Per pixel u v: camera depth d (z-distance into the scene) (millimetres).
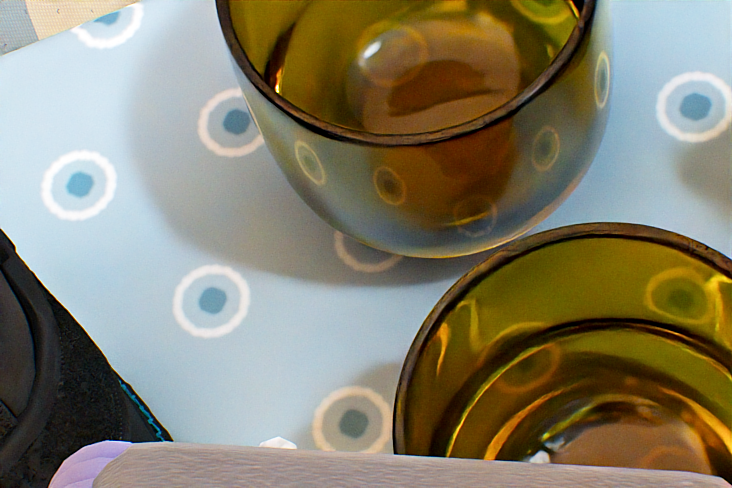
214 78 498
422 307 471
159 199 489
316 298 475
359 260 477
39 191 494
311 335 472
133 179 492
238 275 480
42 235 490
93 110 499
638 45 486
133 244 486
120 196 491
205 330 476
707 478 99
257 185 487
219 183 488
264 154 489
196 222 486
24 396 361
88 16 896
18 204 493
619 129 479
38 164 496
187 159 492
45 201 493
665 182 473
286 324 474
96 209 490
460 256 474
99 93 501
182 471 94
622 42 487
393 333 470
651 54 485
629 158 477
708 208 470
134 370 475
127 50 504
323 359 470
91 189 492
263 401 468
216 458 96
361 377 467
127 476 94
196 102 496
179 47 502
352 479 95
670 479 98
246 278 479
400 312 471
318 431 464
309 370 469
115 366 476
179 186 489
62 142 498
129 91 500
